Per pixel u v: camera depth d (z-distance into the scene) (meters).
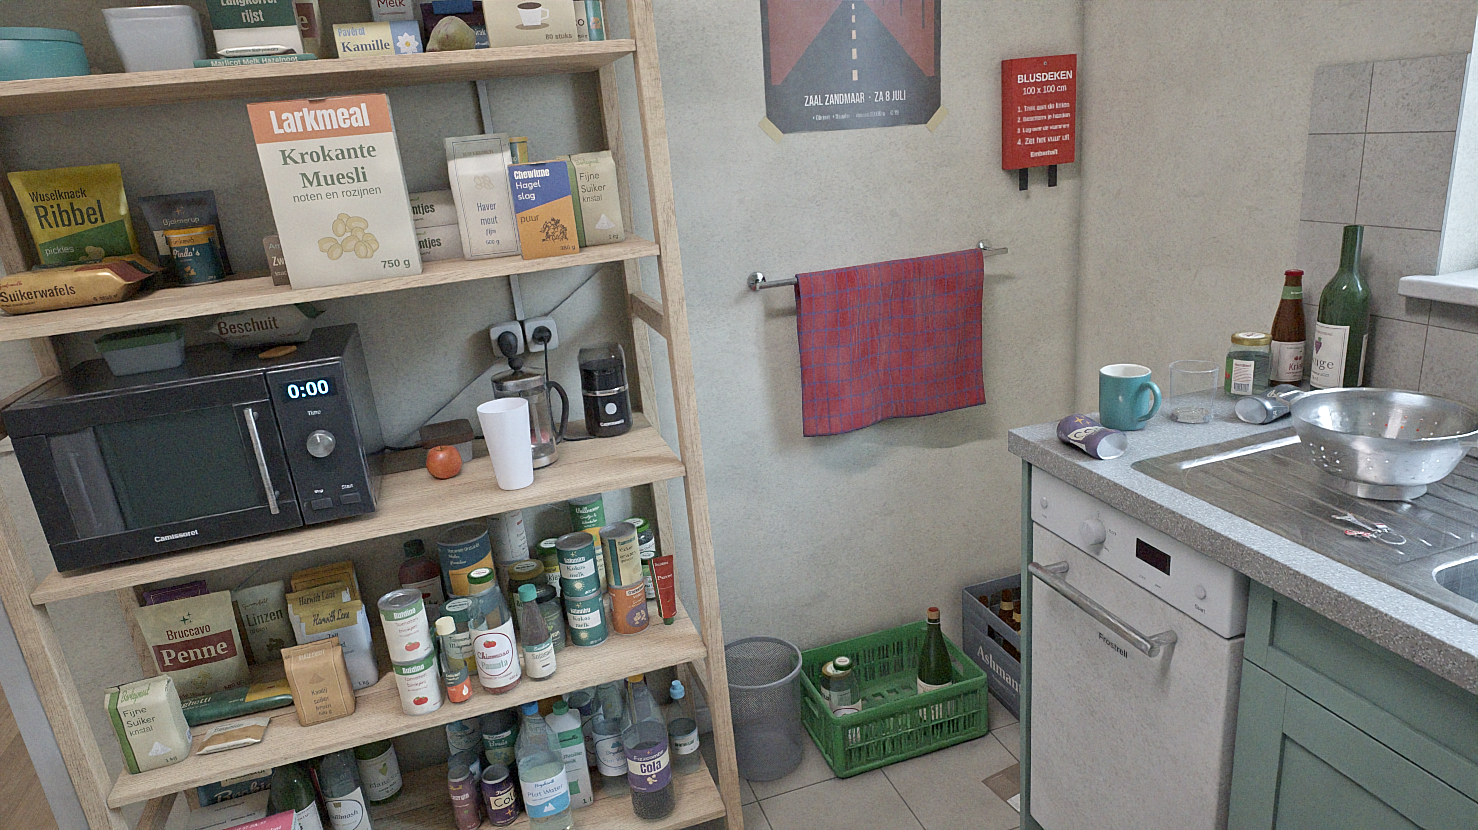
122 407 1.398
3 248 1.576
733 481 2.189
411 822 1.957
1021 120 2.112
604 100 1.810
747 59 1.929
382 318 1.849
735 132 1.964
